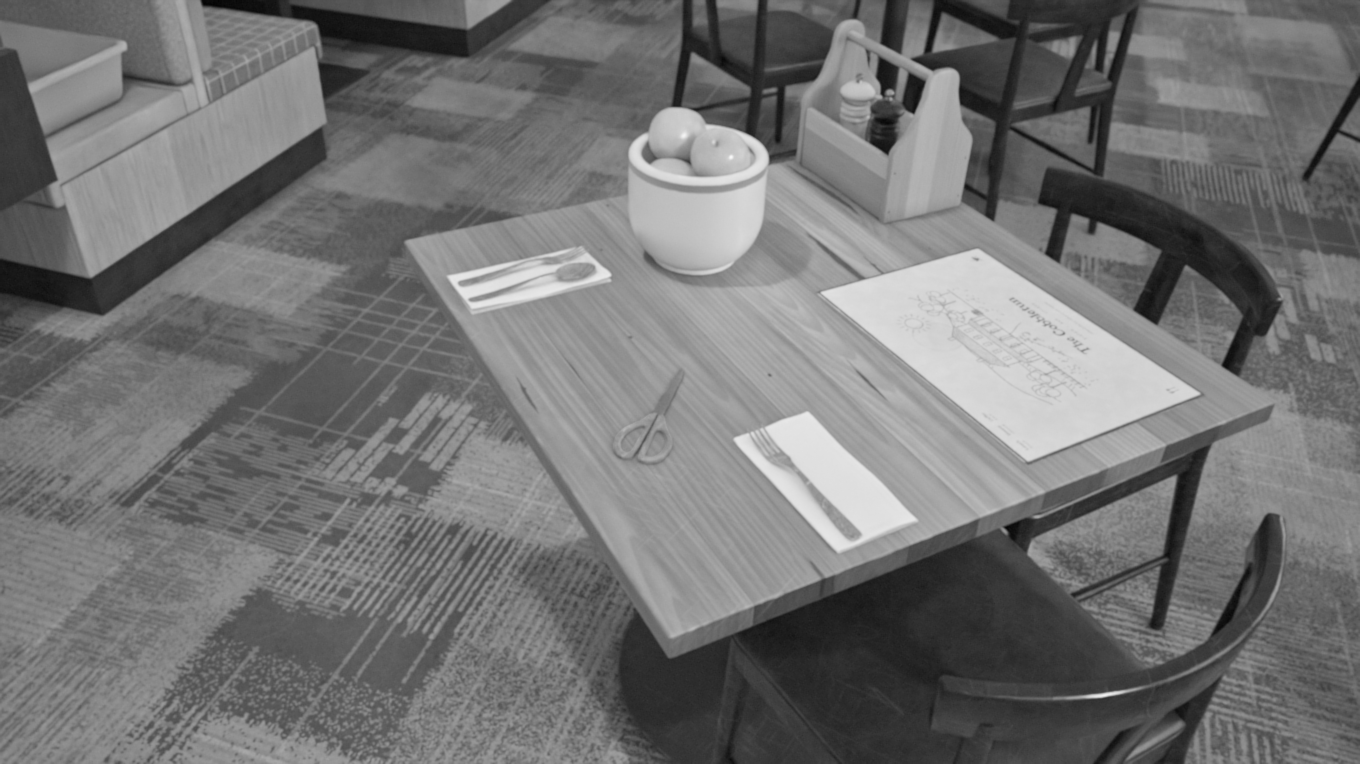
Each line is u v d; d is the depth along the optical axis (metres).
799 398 1.349
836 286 1.565
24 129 2.379
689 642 1.056
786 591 1.090
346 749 1.786
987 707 0.998
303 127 3.409
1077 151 3.804
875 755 1.263
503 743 1.804
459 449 2.408
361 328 2.783
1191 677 1.028
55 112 2.610
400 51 4.408
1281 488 2.382
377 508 2.249
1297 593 2.130
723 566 1.114
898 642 1.398
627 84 4.189
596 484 1.210
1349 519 2.308
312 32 3.348
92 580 2.067
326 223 3.226
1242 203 3.511
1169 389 1.384
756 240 1.673
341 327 2.784
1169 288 1.820
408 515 2.235
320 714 1.839
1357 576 2.172
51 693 1.858
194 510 2.228
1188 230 1.778
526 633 1.994
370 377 2.615
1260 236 3.331
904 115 1.833
